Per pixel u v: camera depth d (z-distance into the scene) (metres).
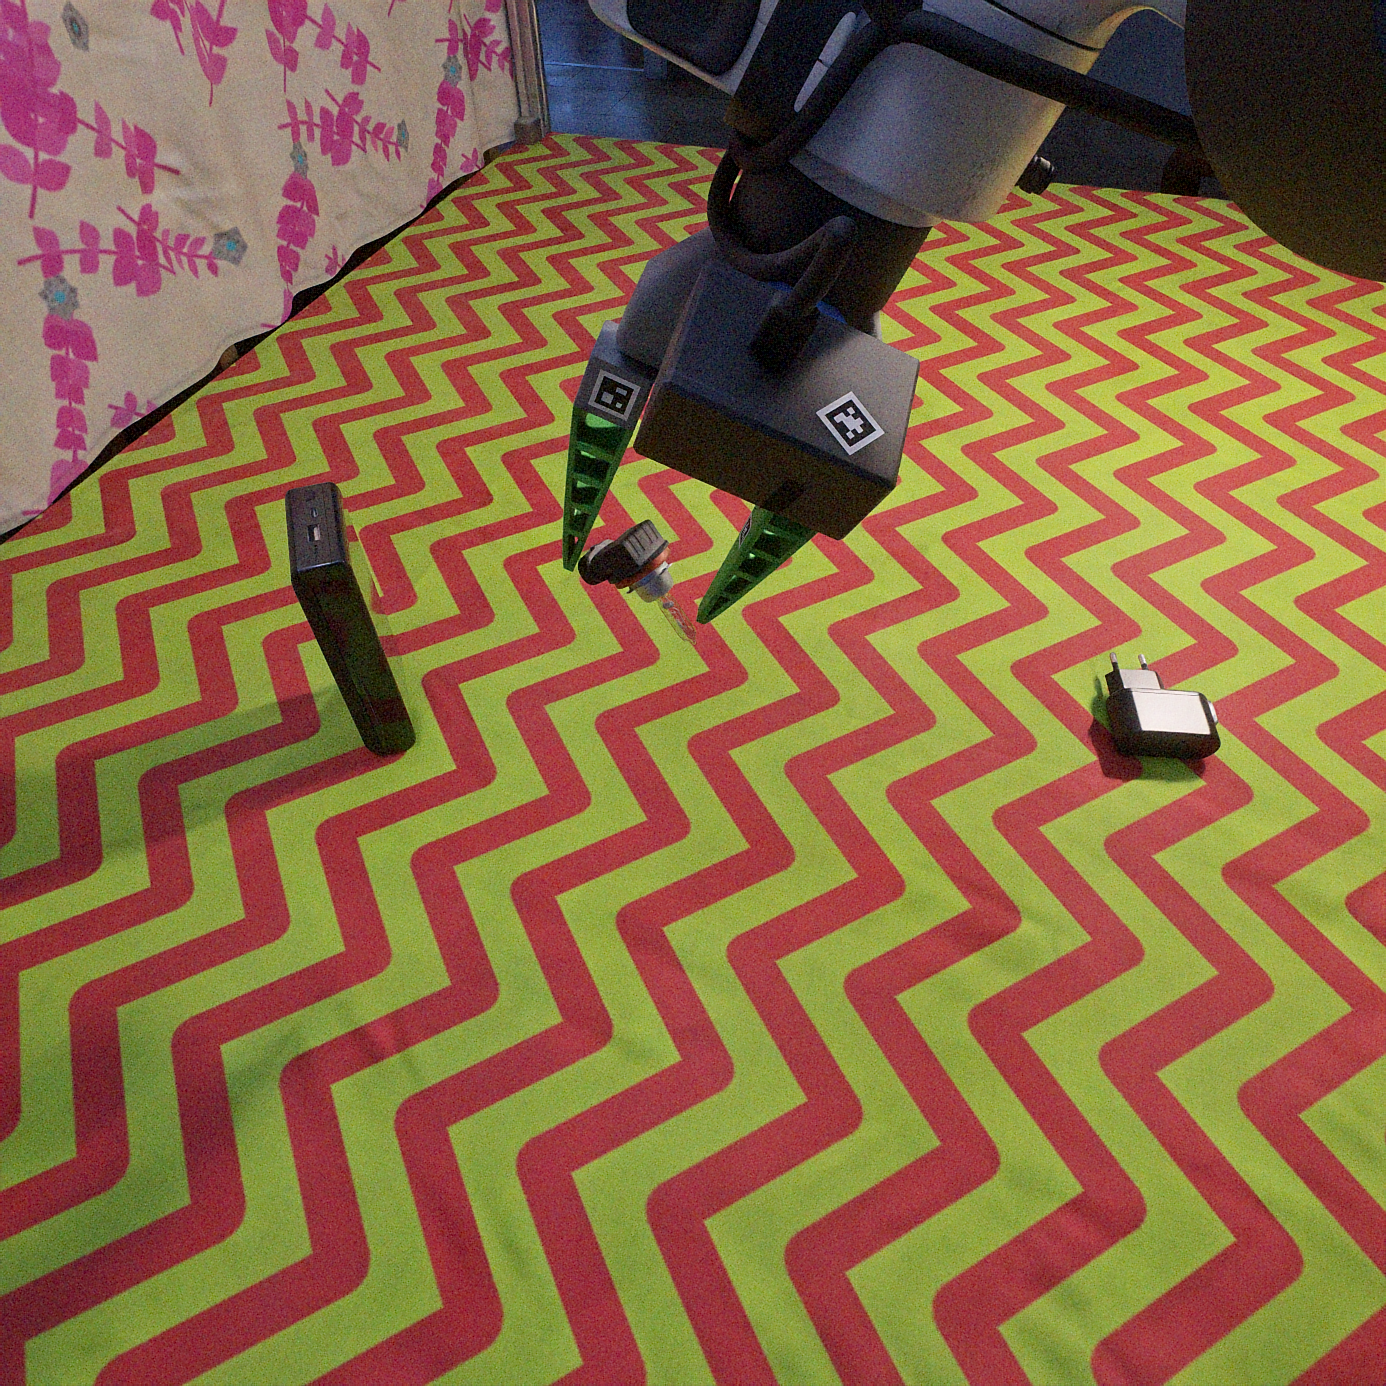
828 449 0.231
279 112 0.867
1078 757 0.545
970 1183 0.393
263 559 0.675
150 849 0.509
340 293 0.963
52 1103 0.419
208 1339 0.359
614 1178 0.396
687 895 0.487
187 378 0.835
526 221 1.083
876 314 0.300
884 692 0.581
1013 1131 0.407
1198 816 0.517
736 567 0.383
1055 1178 0.394
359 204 1.017
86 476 1.040
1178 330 0.891
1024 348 0.871
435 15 1.055
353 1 0.922
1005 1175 0.395
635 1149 0.403
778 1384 0.348
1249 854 0.500
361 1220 0.386
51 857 0.506
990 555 0.669
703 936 0.471
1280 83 0.143
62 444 0.729
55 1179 0.398
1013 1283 0.369
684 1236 0.381
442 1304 0.366
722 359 0.229
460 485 0.734
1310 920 0.473
